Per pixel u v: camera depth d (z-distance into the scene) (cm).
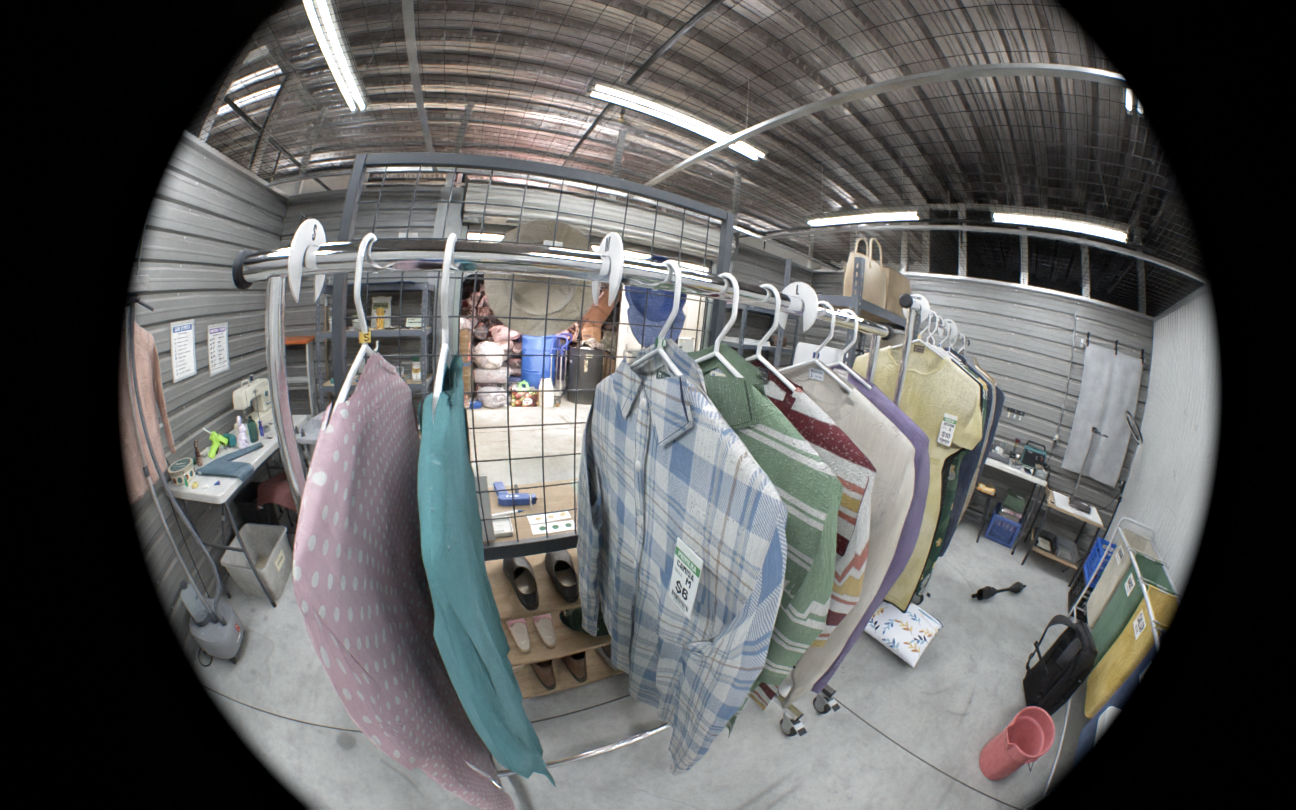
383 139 203.8
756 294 46.0
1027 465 187.5
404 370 218.1
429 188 191.1
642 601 47.5
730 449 30.1
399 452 32.6
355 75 58.7
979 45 53.1
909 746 59.1
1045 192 133.2
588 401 534.4
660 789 59.3
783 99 184.3
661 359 43.2
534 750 18.0
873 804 38.0
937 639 115.4
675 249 302.2
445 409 22.1
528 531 78.3
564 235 68.0
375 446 24.1
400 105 155.5
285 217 120.0
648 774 65.6
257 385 100.7
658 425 39.2
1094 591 60.4
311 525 10.7
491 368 484.7
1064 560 118.6
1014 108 81.9
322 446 14.3
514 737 13.5
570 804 48.0
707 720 30.2
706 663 31.4
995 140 126.3
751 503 27.7
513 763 11.8
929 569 99.7
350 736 34.6
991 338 237.9
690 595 31.5
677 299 38.0
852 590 34.6
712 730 29.8
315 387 169.6
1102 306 118.0
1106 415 119.4
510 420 415.8
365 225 170.0
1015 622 102.2
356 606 12.8
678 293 37.8
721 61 152.1
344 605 11.5
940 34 65.6
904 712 77.9
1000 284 220.9
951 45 68.8
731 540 29.7
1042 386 189.7
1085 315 138.1
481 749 22.9
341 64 44.0
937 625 115.6
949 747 48.8
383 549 21.8
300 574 8.4
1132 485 77.9
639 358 48.4
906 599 82.7
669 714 45.1
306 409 170.0
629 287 80.5
